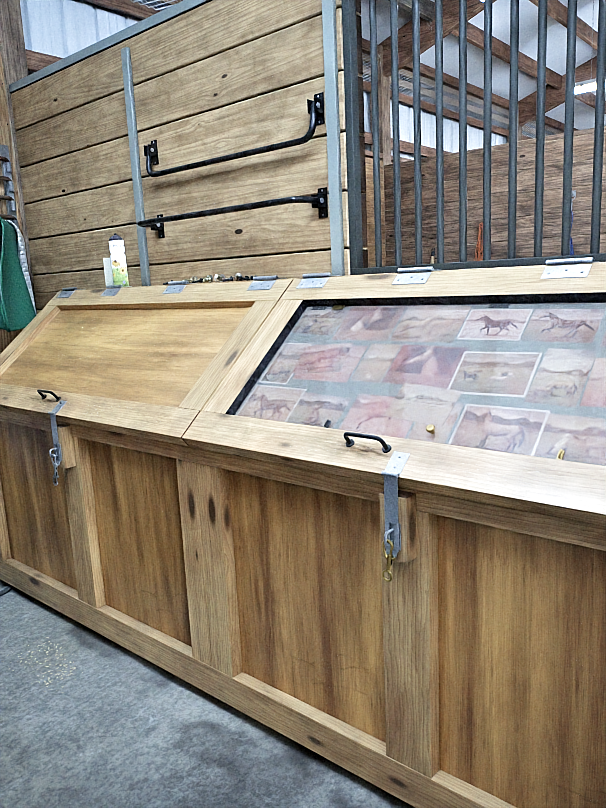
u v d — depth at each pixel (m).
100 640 2.341
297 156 2.326
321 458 1.444
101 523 2.247
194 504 1.826
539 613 1.251
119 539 2.189
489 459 1.234
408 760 1.477
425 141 7.012
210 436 1.686
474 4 5.380
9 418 2.473
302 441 1.510
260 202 2.285
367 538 1.495
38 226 3.530
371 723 1.586
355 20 2.128
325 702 1.678
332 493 1.540
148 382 2.074
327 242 2.306
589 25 6.848
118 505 2.157
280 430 1.573
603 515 1.062
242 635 1.851
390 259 6.272
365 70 5.966
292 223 2.394
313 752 1.734
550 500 1.119
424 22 5.681
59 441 2.178
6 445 2.621
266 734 1.812
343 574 1.562
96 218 3.174
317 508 1.580
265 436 1.584
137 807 1.578
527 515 1.190
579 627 1.205
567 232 1.794
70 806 1.591
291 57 2.271
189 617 1.935
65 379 2.363
